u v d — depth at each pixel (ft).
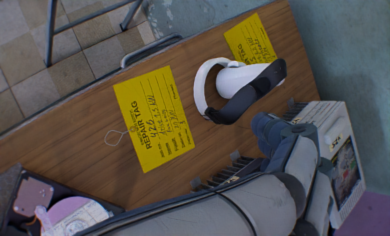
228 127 1.766
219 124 1.732
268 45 1.903
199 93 1.585
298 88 2.077
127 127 1.446
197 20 3.215
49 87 3.633
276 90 1.961
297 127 0.383
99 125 1.378
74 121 1.317
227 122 1.528
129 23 3.956
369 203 2.399
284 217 0.253
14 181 1.181
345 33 2.034
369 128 2.249
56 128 1.275
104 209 1.339
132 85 1.449
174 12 3.442
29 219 1.186
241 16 1.787
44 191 1.185
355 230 2.217
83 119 1.338
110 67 4.044
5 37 3.291
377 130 2.196
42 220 1.184
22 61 3.430
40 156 1.241
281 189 0.262
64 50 3.705
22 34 3.403
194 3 3.110
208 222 0.234
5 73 3.326
